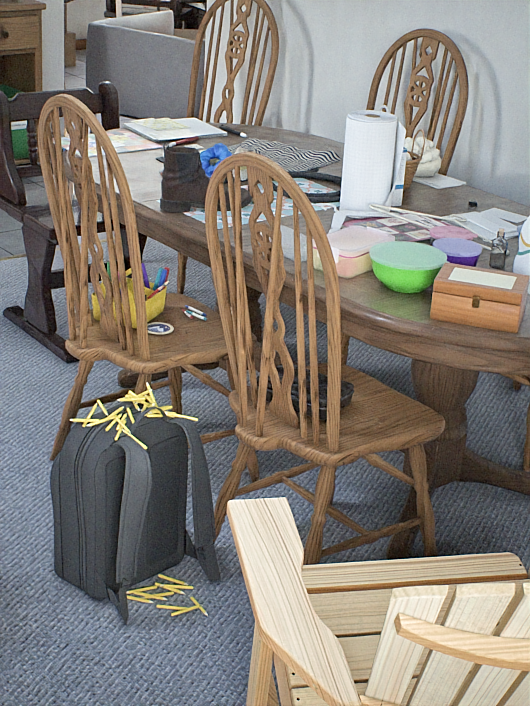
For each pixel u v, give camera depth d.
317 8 5.052
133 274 3.257
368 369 4.553
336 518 3.272
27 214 4.402
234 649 3.017
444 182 4.041
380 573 2.594
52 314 4.534
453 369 3.468
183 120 4.555
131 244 3.202
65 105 3.219
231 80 5.239
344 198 3.648
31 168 4.597
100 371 4.405
